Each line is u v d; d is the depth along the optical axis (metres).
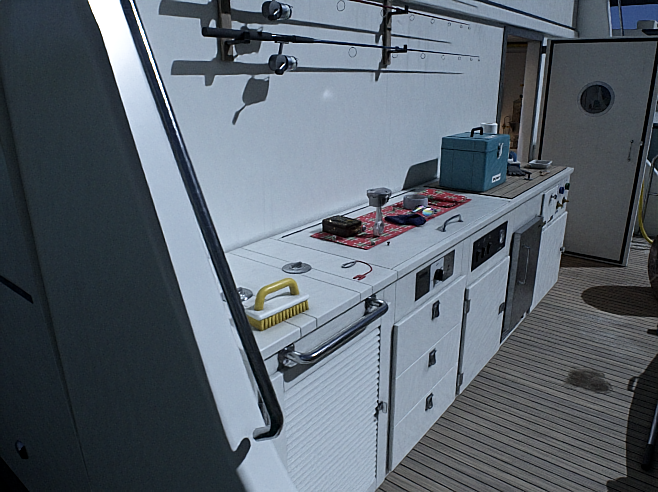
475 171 2.464
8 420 1.921
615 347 2.760
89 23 0.805
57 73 0.894
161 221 0.843
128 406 1.091
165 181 0.861
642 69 3.482
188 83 1.446
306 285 1.413
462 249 1.929
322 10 1.835
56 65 0.888
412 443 1.870
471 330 2.148
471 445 2.045
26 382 1.556
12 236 1.218
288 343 1.152
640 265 3.946
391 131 2.380
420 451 2.018
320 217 2.072
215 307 0.894
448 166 2.548
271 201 1.822
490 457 1.976
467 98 2.992
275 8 1.529
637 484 1.814
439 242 1.762
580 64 3.726
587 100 3.763
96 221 0.947
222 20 1.475
